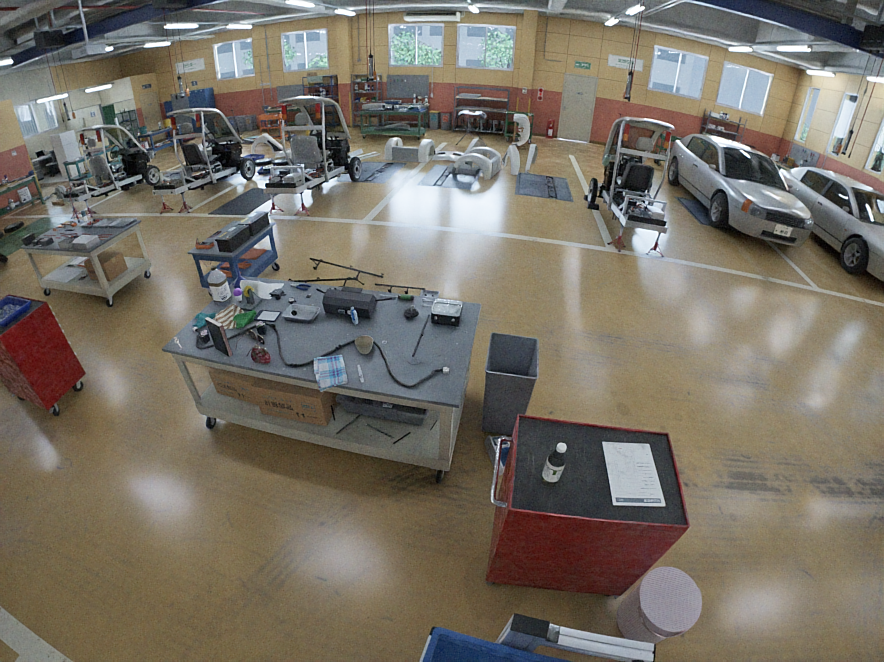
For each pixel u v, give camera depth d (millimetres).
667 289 4359
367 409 2414
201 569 1813
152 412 2680
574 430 1632
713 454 2494
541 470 1475
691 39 9256
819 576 1683
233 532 2017
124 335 3422
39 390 2333
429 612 1748
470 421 2775
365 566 1932
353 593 1809
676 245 5452
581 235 5487
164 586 1700
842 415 2713
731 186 5720
